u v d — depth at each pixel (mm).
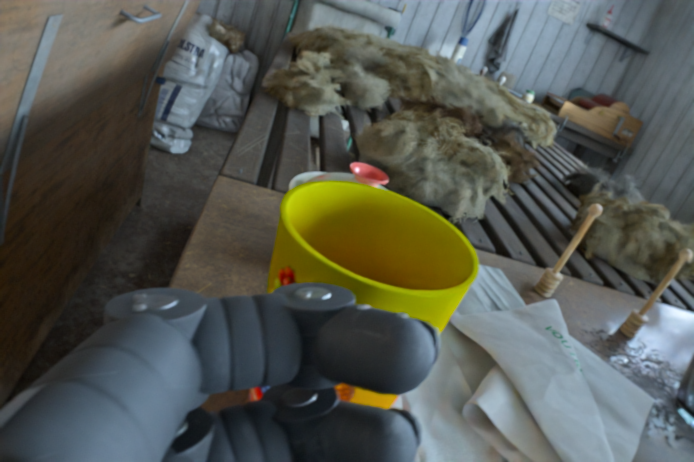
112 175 1358
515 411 288
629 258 639
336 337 101
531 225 665
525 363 320
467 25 2863
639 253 625
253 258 365
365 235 228
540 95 3147
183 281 313
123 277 1476
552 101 2842
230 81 2635
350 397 181
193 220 1906
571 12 2854
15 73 560
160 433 69
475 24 2859
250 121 636
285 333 101
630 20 2886
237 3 2769
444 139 594
